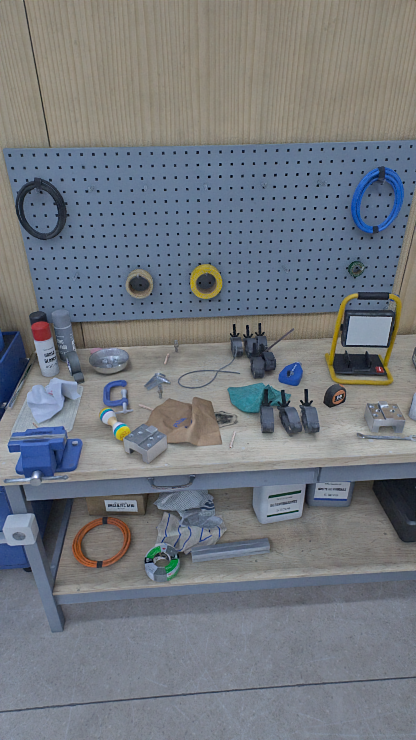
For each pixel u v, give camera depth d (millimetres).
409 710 1573
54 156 1521
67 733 1528
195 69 1441
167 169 1564
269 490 1801
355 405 1545
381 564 1755
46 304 1788
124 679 1658
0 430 1456
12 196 1597
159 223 1655
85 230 1651
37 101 1458
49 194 1581
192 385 1658
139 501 1915
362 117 1543
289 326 1936
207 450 1364
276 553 1798
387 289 1853
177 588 1725
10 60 1400
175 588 1725
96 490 1417
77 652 1737
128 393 1620
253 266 1764
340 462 1347
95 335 1896
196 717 1559
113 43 1394
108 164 1544
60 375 1726
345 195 1649
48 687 1641
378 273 1814
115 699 1606
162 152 1535
